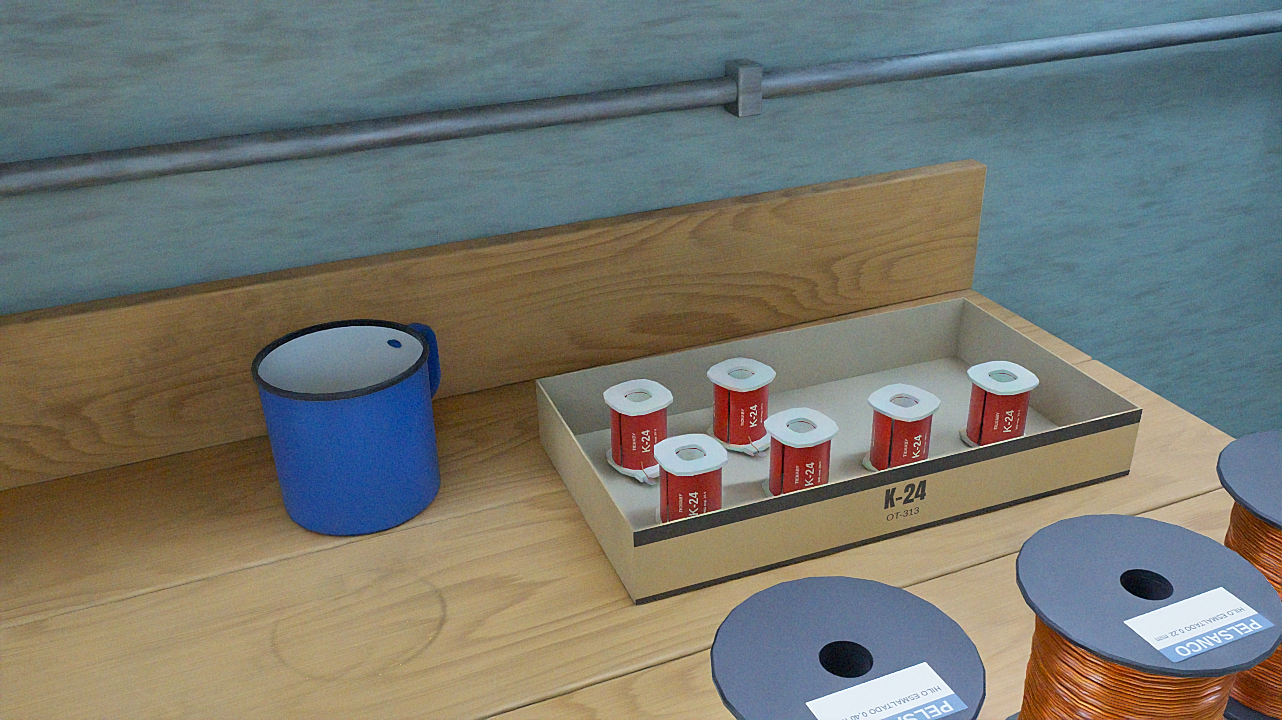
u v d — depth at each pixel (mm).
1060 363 607
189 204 579
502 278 644
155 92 550
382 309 623
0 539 545
